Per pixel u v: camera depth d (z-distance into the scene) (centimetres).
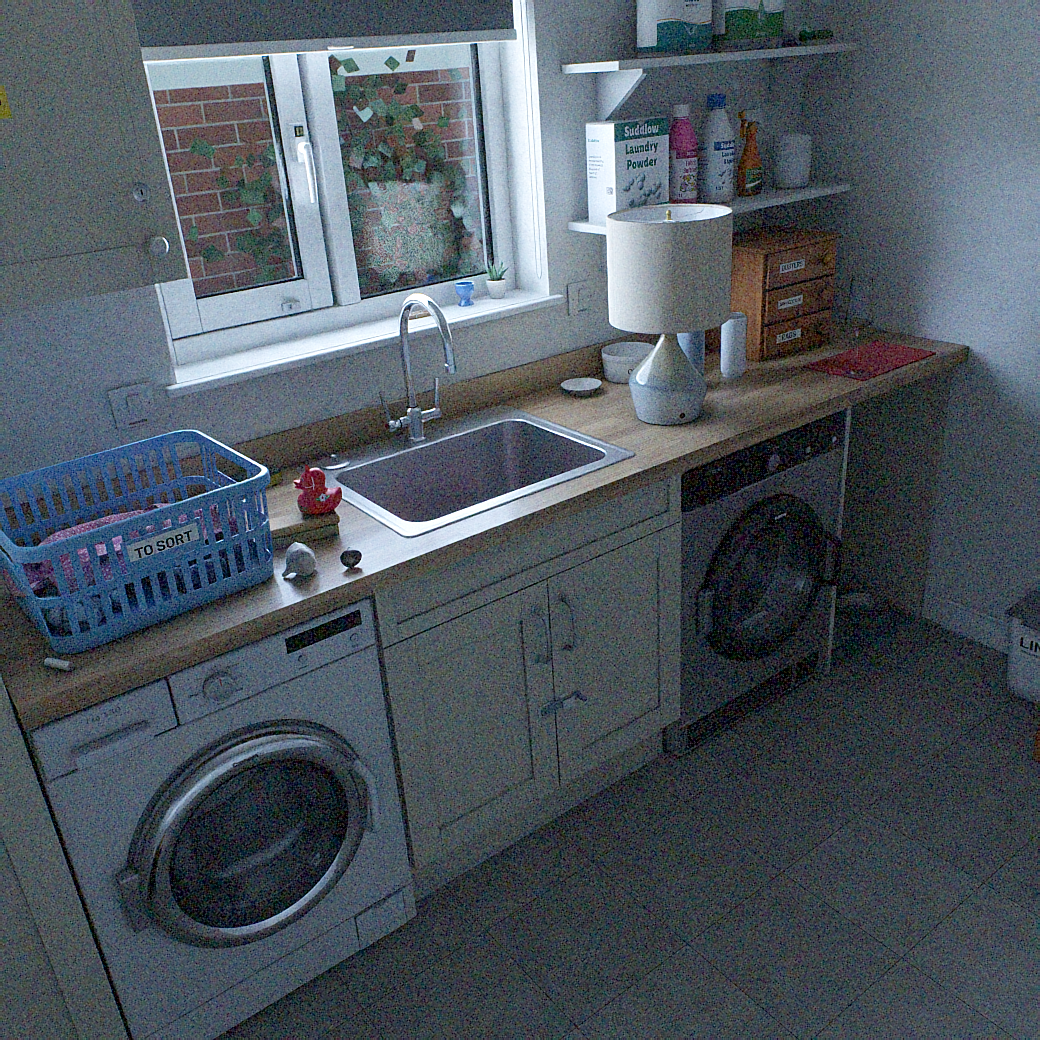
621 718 236.4
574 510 198.2
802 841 229.0
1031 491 271.3
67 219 154.9
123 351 195.4
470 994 197.3
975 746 255.2
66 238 155.7
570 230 253.8
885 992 191.4
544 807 238.0
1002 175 251.4
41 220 152.7
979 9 243.5
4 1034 159.6
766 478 242.2
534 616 206.3
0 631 162.6
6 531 173.0
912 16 257.4
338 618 176.6
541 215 248.5
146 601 168.0
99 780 158.4
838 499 264.2
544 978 199.5
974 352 272.2
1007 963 195.4
